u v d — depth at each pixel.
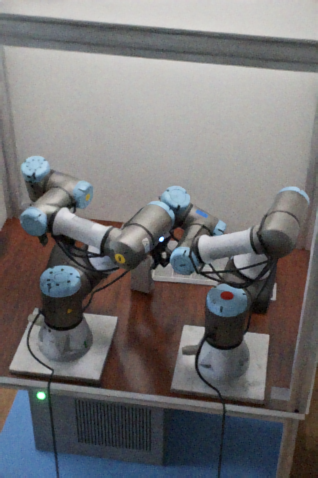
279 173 2.180
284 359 1.945
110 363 1.918
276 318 2.056
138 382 1.874
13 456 2.427
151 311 2.062
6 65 2.091
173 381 1.858
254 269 1.832
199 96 2.070
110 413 2.297
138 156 2.207
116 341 1.975
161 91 2.076
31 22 1.335
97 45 1.333
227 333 1.797
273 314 2.067
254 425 2.543
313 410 2.890
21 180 2.310
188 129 2.134
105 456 2.422
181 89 2.065
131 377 1.886
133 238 1.677
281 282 2.166
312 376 1.740
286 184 2.198
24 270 2.173
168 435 2.485
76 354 1.895
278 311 2.077
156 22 1.963
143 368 1.909
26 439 2.477
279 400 1.803
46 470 2.392
